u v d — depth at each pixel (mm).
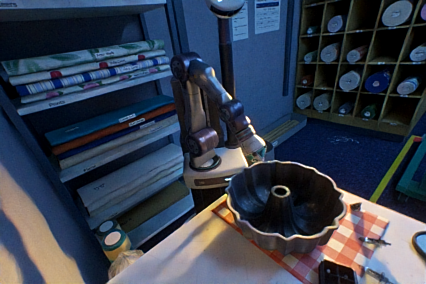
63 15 968
